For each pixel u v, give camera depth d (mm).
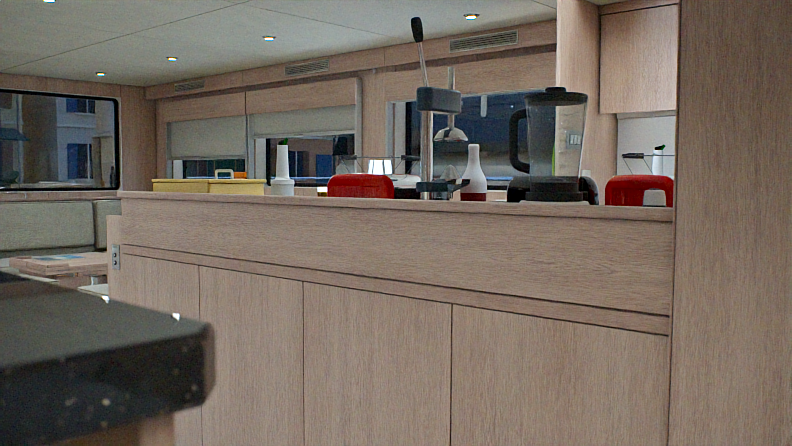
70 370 314
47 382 306
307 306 1919
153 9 3563
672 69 3228
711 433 1172
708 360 1170
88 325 379
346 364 1827
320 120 5165
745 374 1132
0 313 410
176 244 2347
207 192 2328
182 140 6406
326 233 1854
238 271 2124
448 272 1591
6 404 294
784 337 1091
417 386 1669
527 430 1472
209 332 380
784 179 1080
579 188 1800
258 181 2465
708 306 1166
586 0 3355
